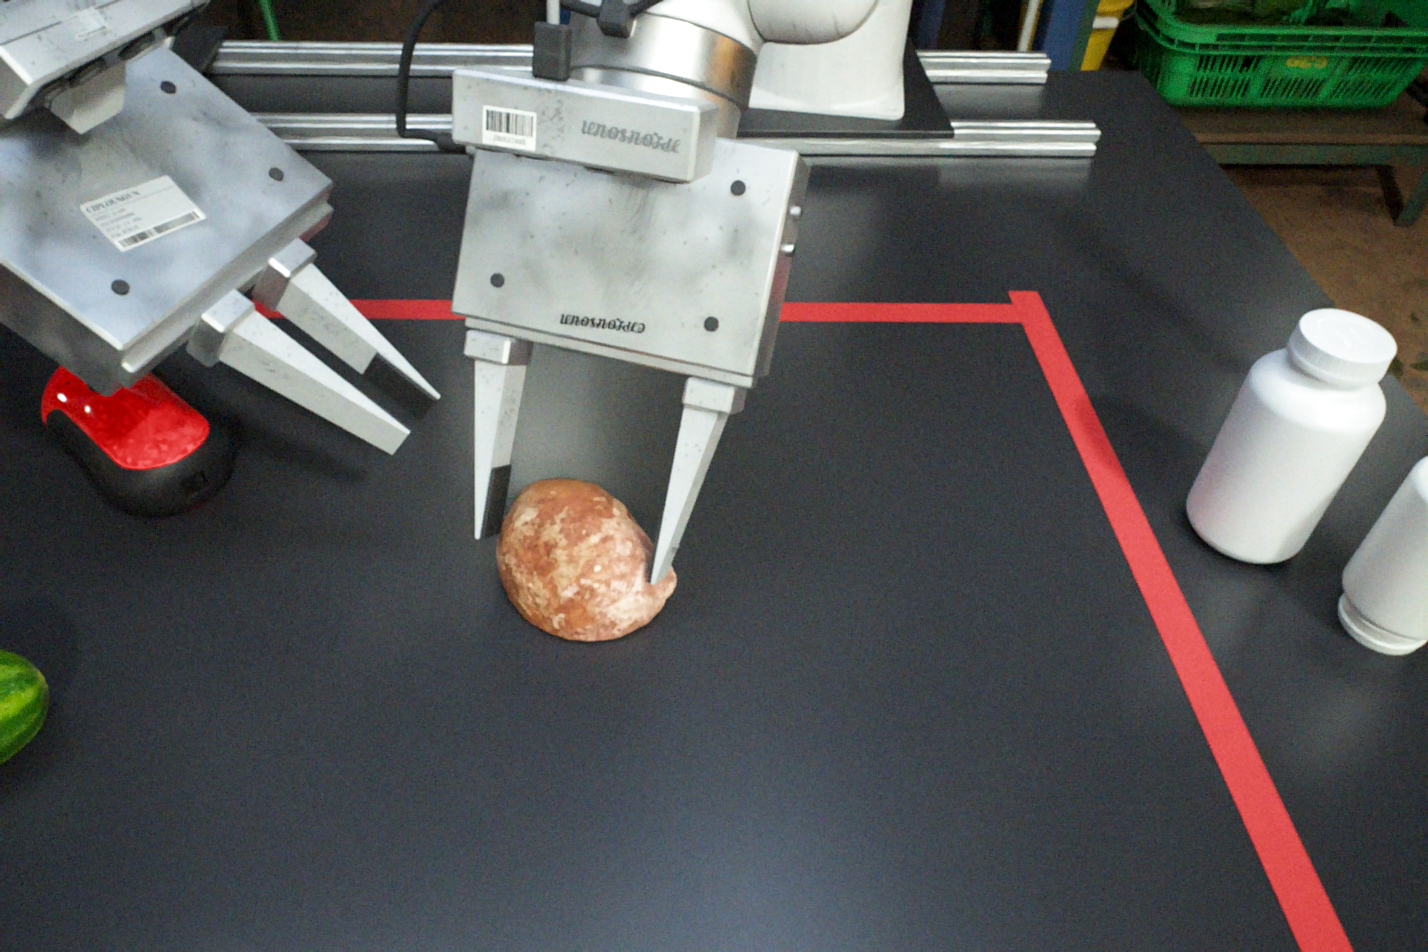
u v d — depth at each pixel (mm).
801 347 619
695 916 375
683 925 372
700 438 434
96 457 488
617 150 358
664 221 420
